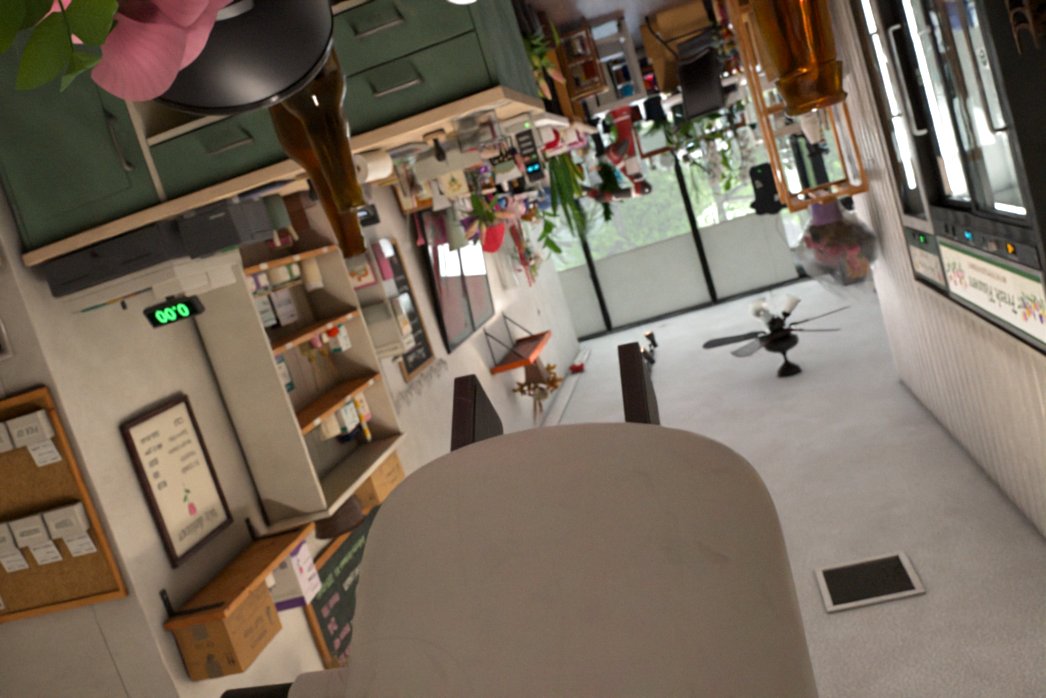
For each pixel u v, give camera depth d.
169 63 0.372
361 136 2.082
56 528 2.359
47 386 2.331
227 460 2.982
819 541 3.972
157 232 2.243
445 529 0.141
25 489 2.394
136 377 2.651
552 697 0.117
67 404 2.350
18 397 2.334
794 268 10.235
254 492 3.084
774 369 6.942
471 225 5.093
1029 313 2.892
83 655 2.486
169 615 2.503
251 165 2.167
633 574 0.128
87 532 2.383
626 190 7.564
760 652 0.124
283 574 2.898
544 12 5.974
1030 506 3.500
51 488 2.378
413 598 0.137
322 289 3.797
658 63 8.002
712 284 10.412
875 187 4.858
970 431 4.218
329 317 3.816
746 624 0.126
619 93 9.374
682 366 7.963
